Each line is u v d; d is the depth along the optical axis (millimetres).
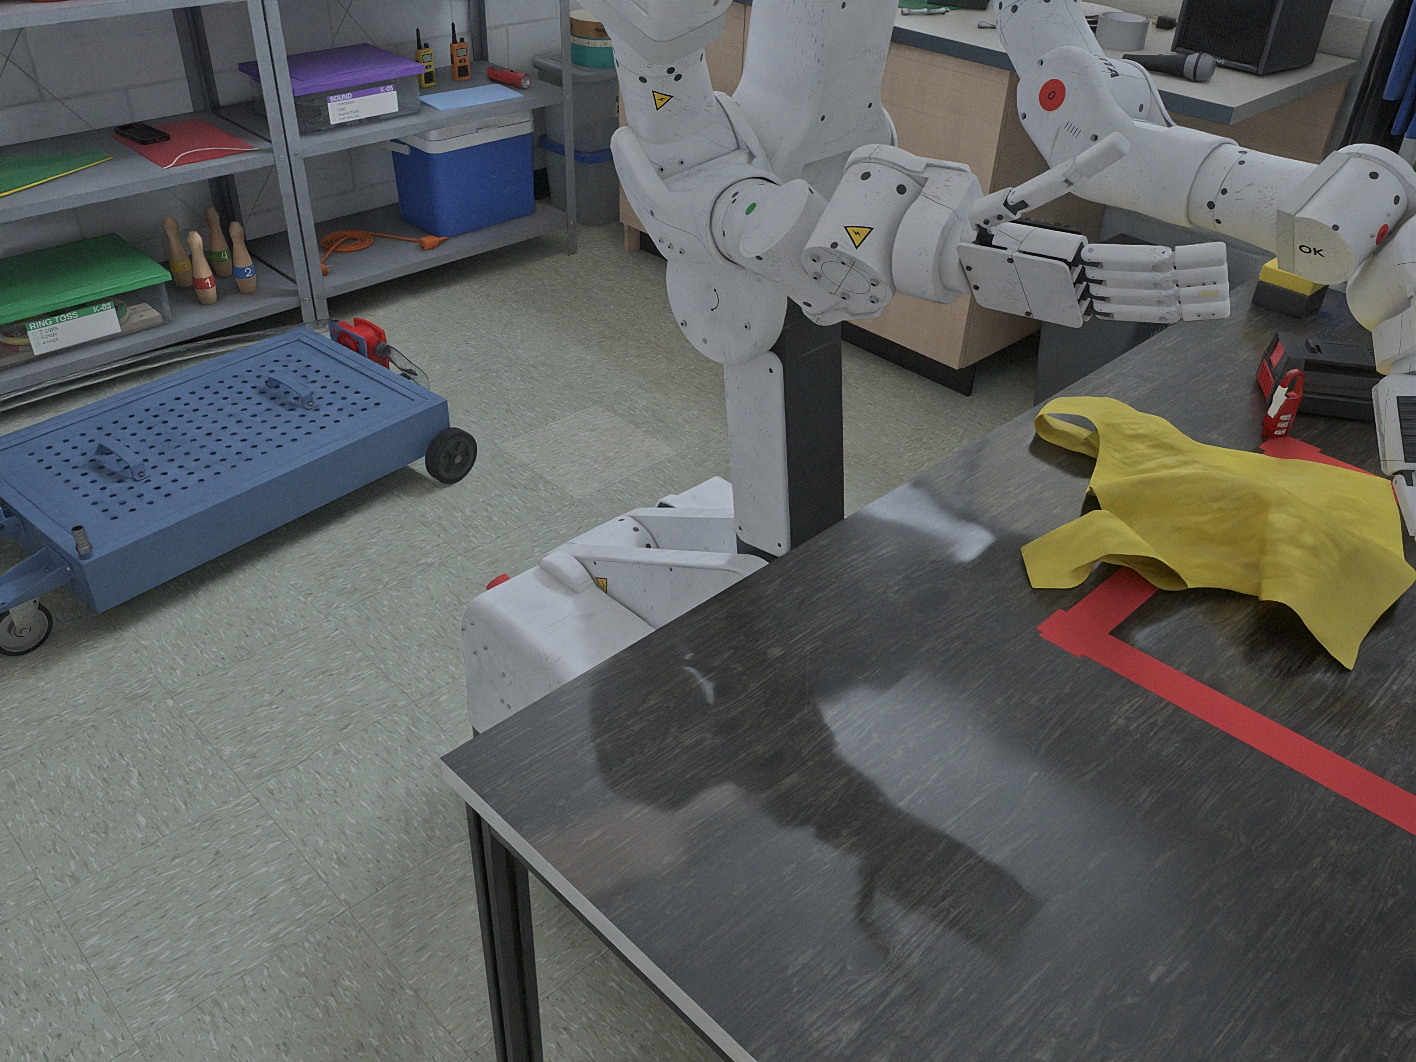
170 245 3071
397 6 3445
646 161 1124
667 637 971
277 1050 1521
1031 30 1178
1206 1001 711
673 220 1110
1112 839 811
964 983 716
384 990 1596
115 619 2205
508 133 3454
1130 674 951
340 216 3612
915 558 1072
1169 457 1204
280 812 1841
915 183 864
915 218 835
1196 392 1354
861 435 2850
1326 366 1300
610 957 1649
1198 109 2235
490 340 3202
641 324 3314
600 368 3090
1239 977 726
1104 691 934
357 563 2370
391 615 2240
